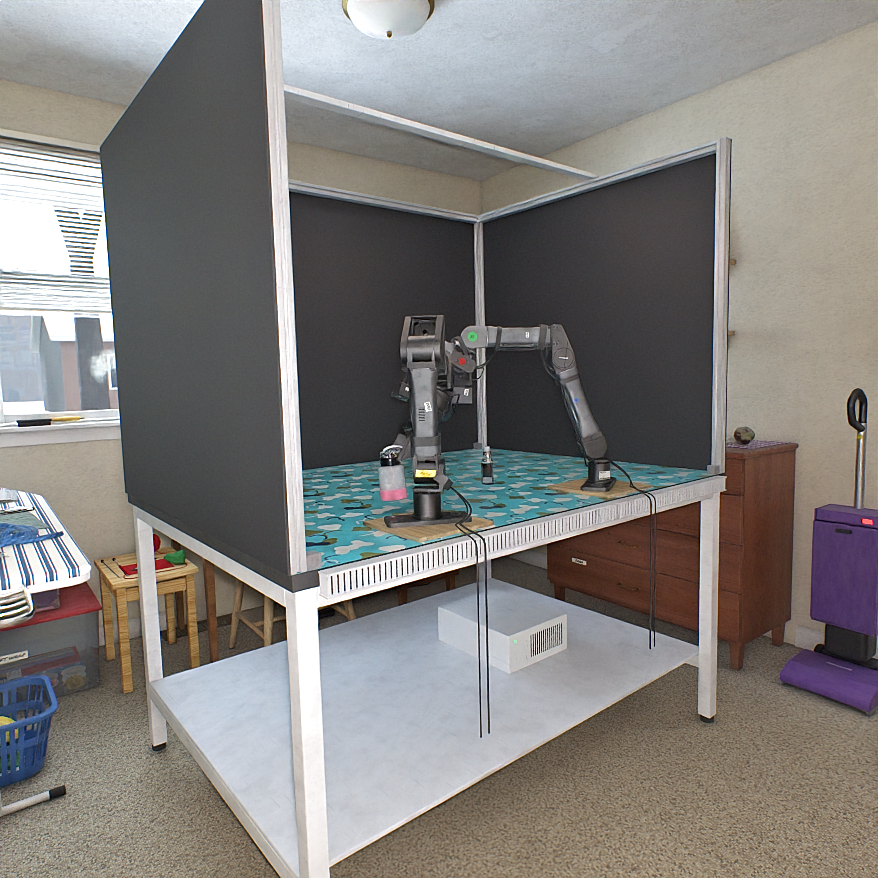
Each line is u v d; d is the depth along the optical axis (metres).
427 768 1.490
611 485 1.738
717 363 1.967
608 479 1.759
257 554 1.159
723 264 1.921
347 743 1.602
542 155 3.509
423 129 1.771
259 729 1.677
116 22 2.110
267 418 1.076
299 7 2.053
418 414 1.358
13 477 2.582
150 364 1.605
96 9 2.034
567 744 1.967
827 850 1.508
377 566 1.141
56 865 1.527
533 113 2.940
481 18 2.145
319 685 1.125
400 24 2.016
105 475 2.784
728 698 2.214
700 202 1.991
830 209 2.391
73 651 2.629
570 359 1.704
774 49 2.409
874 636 2.256
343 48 2.316
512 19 2.157
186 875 1.485
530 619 2.064
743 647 2.419
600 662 2.010
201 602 3.070
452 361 1.708
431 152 3.415
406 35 2.106
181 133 1.291
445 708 1.757
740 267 2.682
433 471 1.371
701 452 2.056
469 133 3.161
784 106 2.492
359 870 1.485
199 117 1.207
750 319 2.665
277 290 1.022
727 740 1.965
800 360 2.519
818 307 2.451
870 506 2.361
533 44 2.324
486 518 1.451
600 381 2.341
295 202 2.229
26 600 0.856
